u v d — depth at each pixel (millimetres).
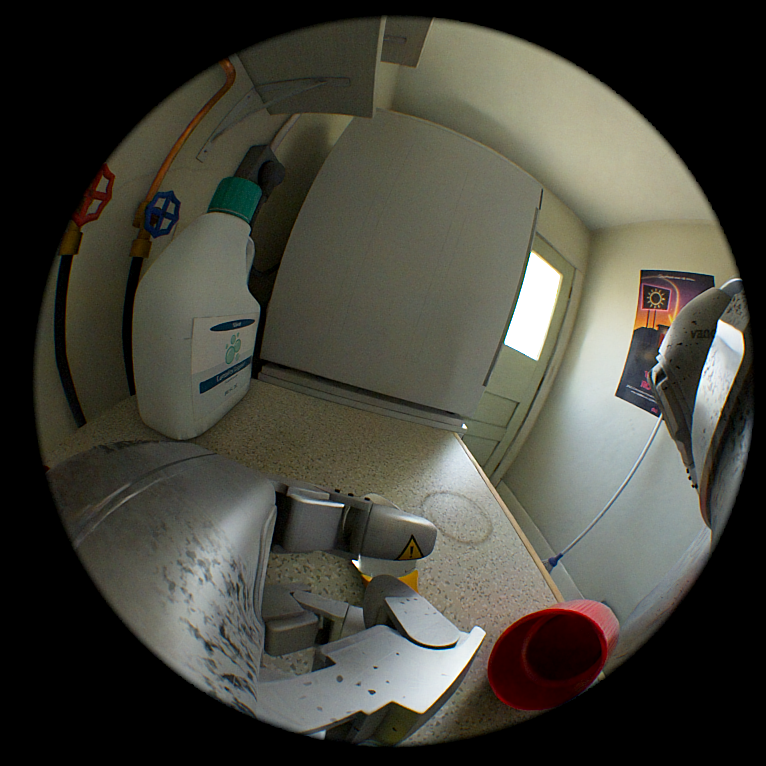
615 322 860
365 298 461
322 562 113
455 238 433
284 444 223
